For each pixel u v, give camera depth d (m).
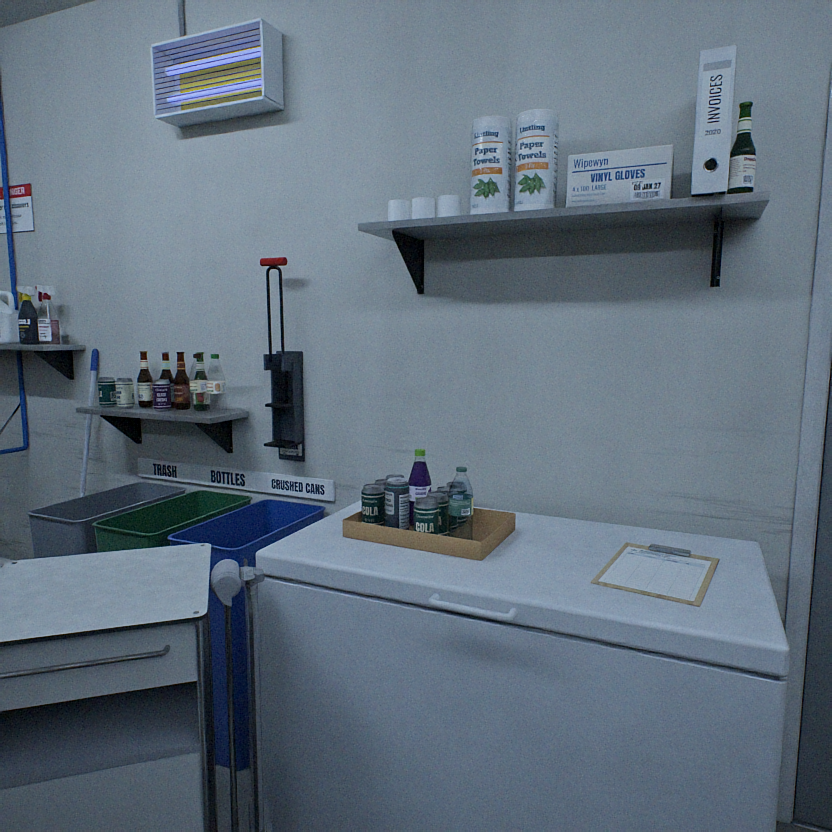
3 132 2.829
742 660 1.157
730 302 1.735
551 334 1.946
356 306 2.215
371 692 1.505
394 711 1.484
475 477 2.105
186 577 1.368
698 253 1.753
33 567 1.424
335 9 2.117
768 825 1.173
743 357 1.737
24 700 1.127
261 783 1.437
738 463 1.773
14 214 2.878
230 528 2.256
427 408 2.148
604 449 1.920
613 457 1.912
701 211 1.586
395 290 2.146
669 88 1.736
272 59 2.159
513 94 1.910
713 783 1.203
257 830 1.315
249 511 2.350
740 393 1.751
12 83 2.791
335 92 2.153
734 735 1.178
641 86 1.764
